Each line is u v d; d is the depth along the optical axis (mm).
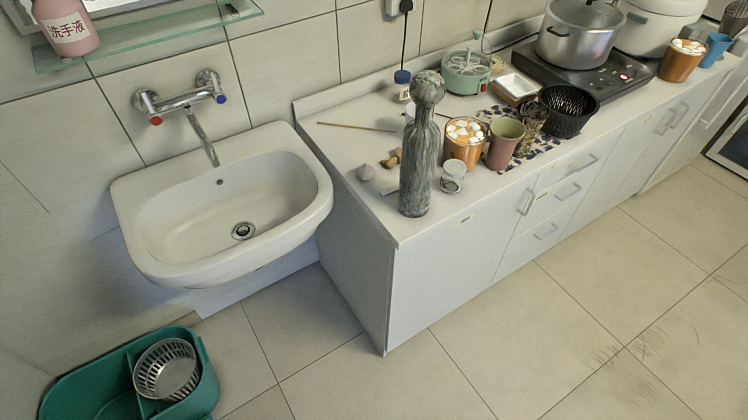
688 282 1770
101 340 1427
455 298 1503
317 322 1658
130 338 1503
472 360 1555
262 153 1112
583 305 1701
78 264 1172
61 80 850
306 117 1240
